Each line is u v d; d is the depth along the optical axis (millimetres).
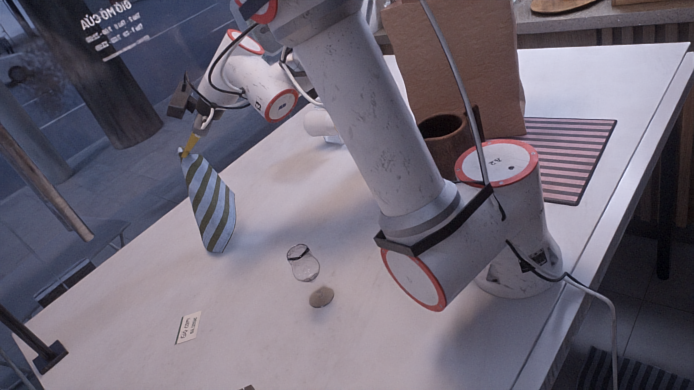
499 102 1036
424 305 642
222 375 793
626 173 865
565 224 810
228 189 1139
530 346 650
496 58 968
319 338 788
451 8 934
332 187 1164
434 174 578
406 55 1021
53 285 1265
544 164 956
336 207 1087
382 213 613
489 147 699
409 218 572
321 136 1423
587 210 819
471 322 714
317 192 1168
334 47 503
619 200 817
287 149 1429
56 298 1260
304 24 486
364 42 515
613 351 731
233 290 967
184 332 911
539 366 626
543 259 700
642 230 1523
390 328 755
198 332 899
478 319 714
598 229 781
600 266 737
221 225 1063
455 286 586
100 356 938
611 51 1249
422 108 1096
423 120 911
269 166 1376
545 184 906
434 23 533
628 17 1285
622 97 1060
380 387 676
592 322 1554
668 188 1378
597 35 1411
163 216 1344
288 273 952
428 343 709
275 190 1248
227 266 1042
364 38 516
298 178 1259
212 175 1085
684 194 1539
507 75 990
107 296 1105
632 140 929
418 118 1121
